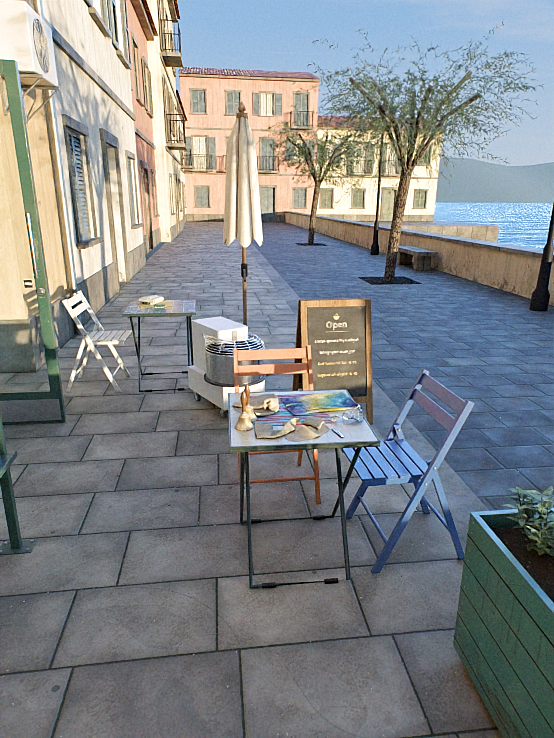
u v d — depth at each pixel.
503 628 1.593
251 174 4.485
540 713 1.426
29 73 4.523
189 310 4.451
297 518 2.768
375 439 2.079
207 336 4.042
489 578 1.664
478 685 1.765
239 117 4.373
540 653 1.413
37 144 5.440
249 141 4.419
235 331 3.995
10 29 4.342
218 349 4.178
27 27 4.352
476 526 1.735
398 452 2.525
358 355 3.894
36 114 5.449
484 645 1.713
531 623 1.448
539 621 1.411
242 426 2.147
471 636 1.799
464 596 1.841
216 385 3.908
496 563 1.618
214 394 4.039
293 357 3.002
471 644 1.803
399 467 2.384
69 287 6.267
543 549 1.586
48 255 5.654
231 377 3.874
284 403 2.422
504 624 1.587
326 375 3.863
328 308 3.823
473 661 1.794
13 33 4.353
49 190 5.774
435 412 2.397
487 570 1.674
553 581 1.537
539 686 1.425
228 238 4.610
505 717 1.604
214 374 3.917
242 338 4.060
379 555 2.381
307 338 3.814
